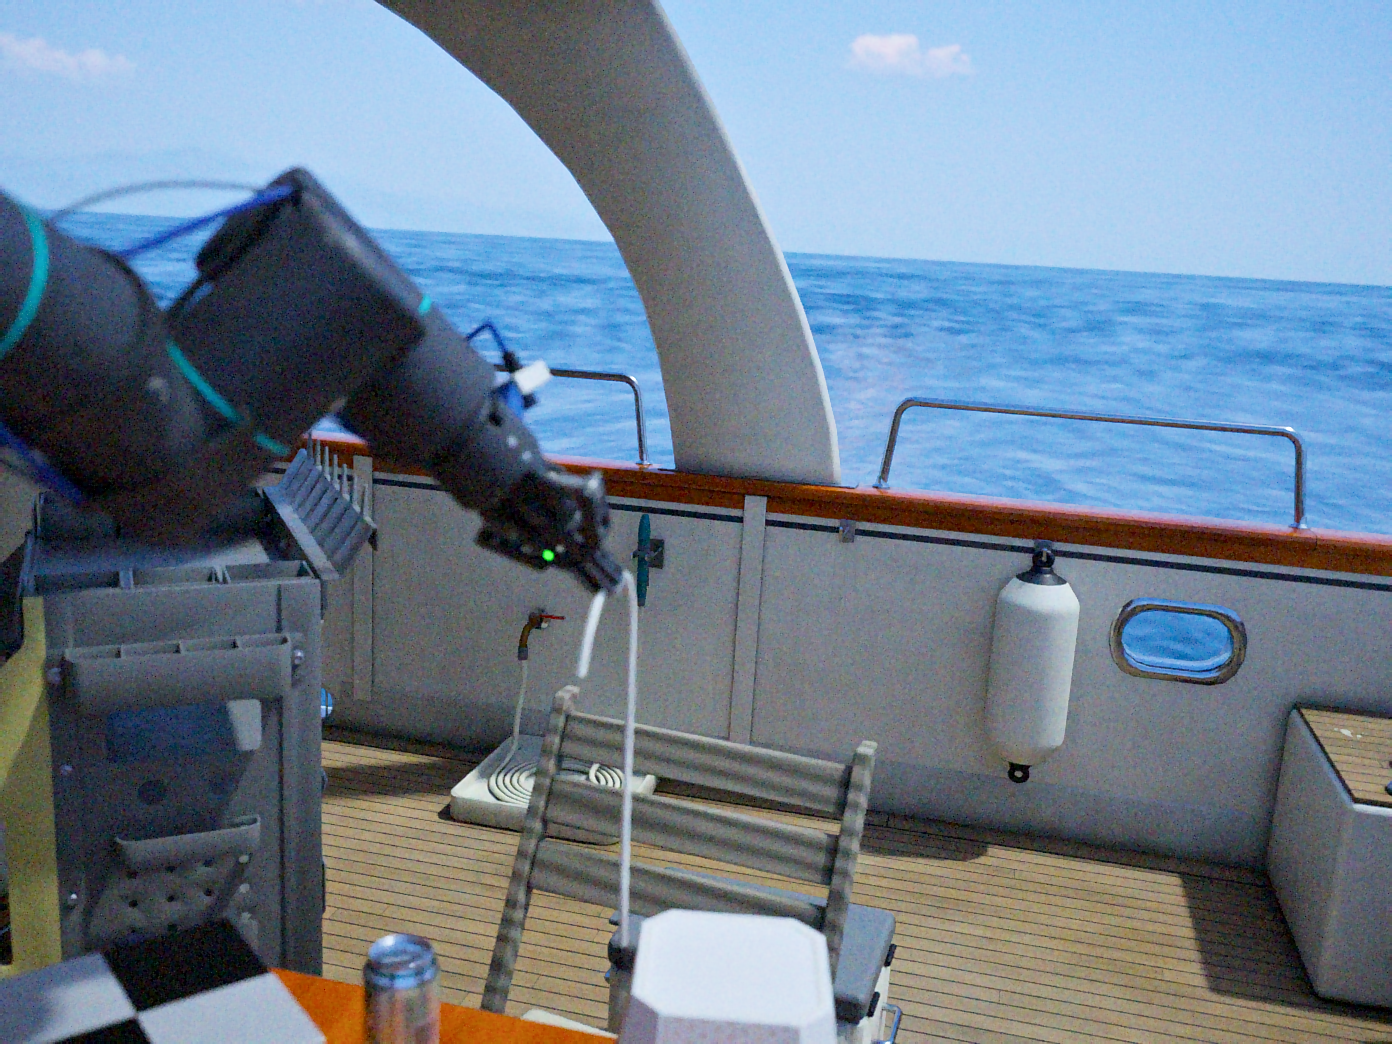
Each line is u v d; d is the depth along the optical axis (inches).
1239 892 124.74
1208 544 124.97
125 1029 34.92
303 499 80.84
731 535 136.67
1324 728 118.46
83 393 24.56
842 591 134.89
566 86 119.84
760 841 65.41
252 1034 35.01
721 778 66.93
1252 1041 100.52
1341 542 121.50
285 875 68.19
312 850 68.52
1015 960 110.27
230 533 83.94
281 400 28.92
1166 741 129.70
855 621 135.17
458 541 144.56
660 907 65.98
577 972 104.71
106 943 65.11
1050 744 125.48
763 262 124.60
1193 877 127.30
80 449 25.93
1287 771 123.79
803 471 134.23
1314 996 107.35
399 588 147.50
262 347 28.37
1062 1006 103.81
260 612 64.84
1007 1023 101.06
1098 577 128.25
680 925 41.75
